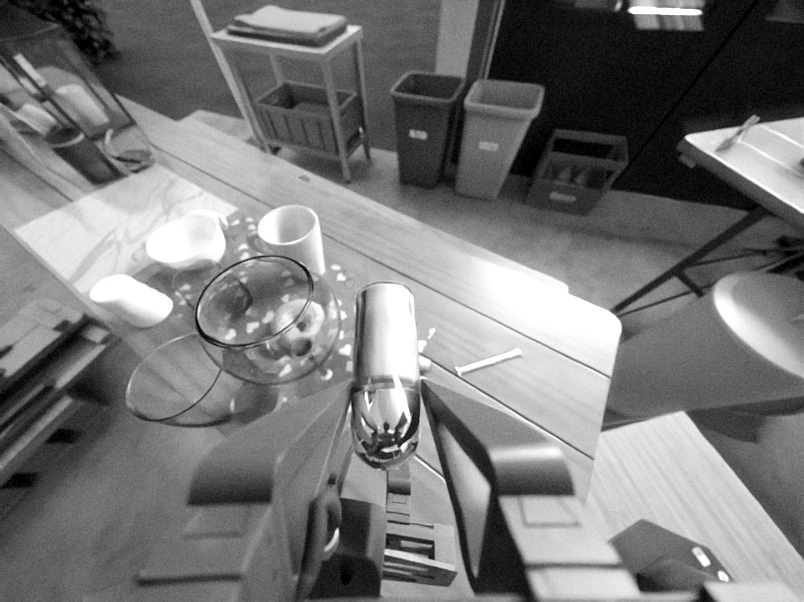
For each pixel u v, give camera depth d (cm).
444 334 42.1
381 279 48.5
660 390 83.9
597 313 43.8
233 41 145.2
